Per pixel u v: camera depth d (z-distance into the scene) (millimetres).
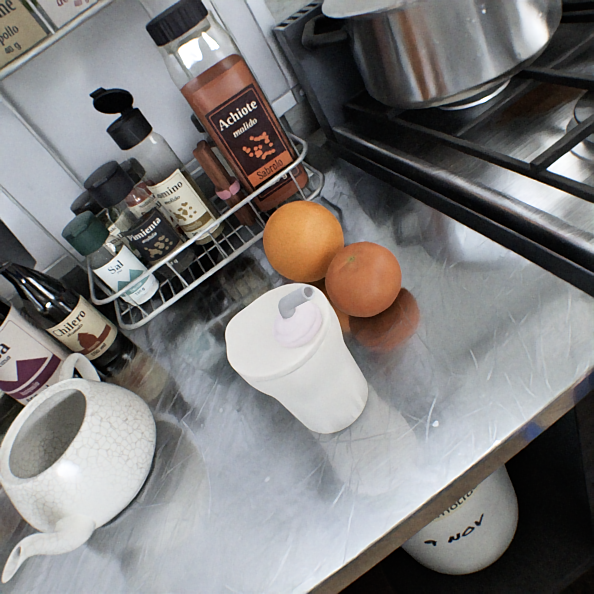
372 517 292
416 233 446
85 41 516
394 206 490
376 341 382
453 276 390
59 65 516
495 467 298
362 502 301
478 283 374
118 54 535
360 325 402
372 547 283
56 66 516
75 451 342
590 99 388
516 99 443
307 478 330
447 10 394
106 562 360
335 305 395
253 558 309
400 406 334
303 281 444
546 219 352
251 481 350
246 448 372
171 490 378
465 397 316
